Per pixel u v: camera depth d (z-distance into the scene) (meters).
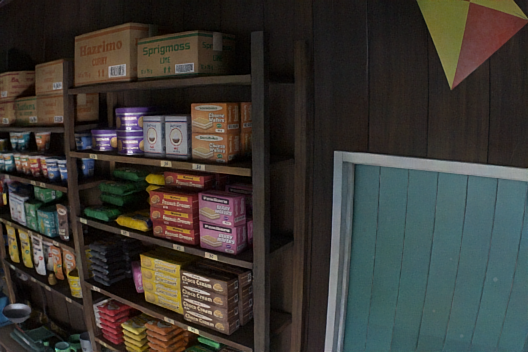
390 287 1.435
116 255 1.798
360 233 1.467
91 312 1.893
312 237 1.490
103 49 1.542
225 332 1.439
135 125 1.533
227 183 1.557
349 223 1.453
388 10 1.203
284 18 1.396
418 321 1.393
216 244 1.389
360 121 1.322
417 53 1.182
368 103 1.300
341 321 1.529
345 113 1.344
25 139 2.275
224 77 1.235
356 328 1.533
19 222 2.192
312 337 1.555
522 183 1.136
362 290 1.496
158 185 1.744
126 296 1.710
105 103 1.974
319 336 1.537
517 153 1.068
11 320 2.265
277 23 1.414
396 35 1.206
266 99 1.188
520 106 1.040
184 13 1.627
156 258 1.598
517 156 1.069
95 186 2.118
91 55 1.589
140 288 1.749
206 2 1.560
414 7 1.156
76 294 1.969
